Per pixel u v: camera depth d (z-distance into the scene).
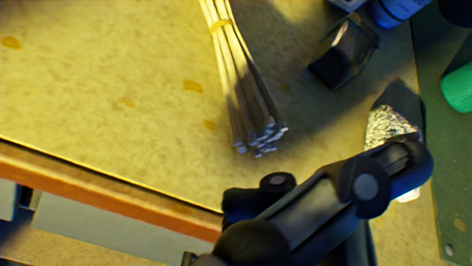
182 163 0.237
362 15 0.422
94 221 0.314
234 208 0.119
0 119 0.196
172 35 0.275
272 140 0.262
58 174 0.199
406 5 0.404
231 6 0.320
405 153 0.092
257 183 0.259
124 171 0.217
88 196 0.213
